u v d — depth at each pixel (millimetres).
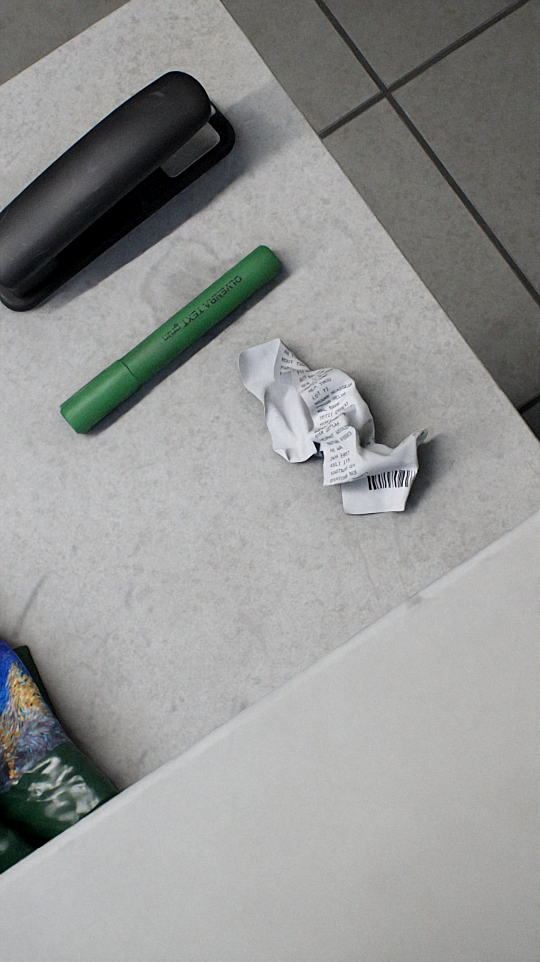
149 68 1174
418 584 1102
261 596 1108
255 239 1148
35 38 1988
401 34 1958
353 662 432
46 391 1141
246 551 1113
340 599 1104
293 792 427
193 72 1171
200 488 1122
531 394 1878
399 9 1963
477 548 1103
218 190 1156
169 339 1124
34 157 1169
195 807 428
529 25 1949
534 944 417
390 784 426
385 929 420
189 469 1125
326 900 422
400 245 1916
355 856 424
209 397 1132
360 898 422
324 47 1962
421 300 1133
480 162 1926
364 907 421
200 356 1137
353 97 1949
